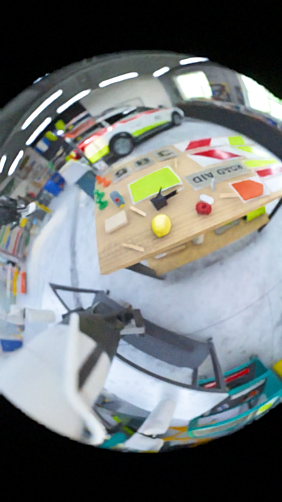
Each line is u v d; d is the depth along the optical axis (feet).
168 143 6.664
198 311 3.200
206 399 0.409
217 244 2.702
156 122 6.373
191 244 2.971
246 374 1.061
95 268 5.179
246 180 1.057
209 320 2.956
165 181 1.532
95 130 3.097
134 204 1.634
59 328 0.223
